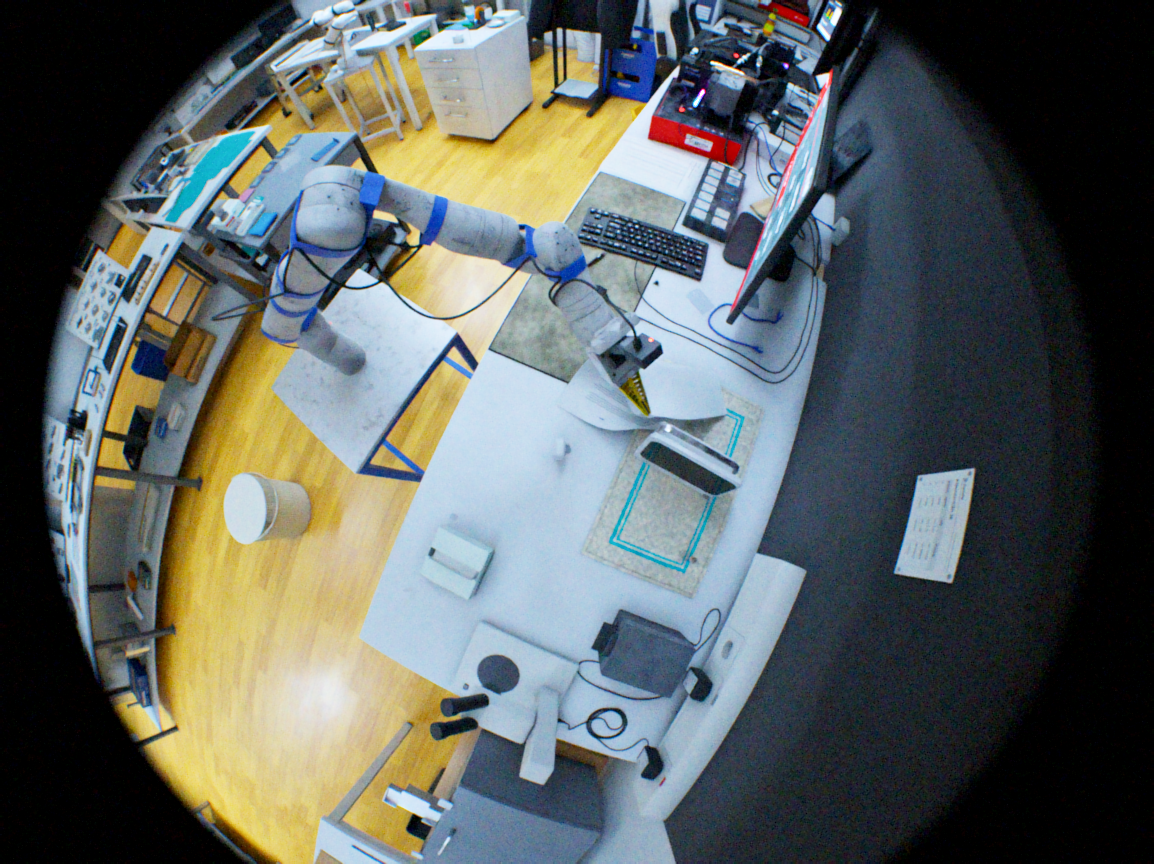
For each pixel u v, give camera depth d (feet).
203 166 3.114
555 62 5.482
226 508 3.915
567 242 1.585
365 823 4.006
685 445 2.322
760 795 1.168
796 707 1.375
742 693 1.784
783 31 4.185
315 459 5.138
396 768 4.313
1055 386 0.558
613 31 4.219
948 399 1.211
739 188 3.007
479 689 1.939
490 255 1.513
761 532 2.627
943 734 0.564
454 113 5.413
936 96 1.079
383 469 3.178
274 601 4.746
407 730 4.273
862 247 2.408
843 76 3.011
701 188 2.993
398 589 2.550
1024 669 0.385
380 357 2.905
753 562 2.235
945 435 1.184
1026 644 0.428
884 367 1.819
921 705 0.738
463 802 1.933
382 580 2.559
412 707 4.535
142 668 3.585
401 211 1.246
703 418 2.752
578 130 6.255
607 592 2.562
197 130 5.436
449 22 6.016
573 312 1.819
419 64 4.213
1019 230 0.678
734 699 1.779
